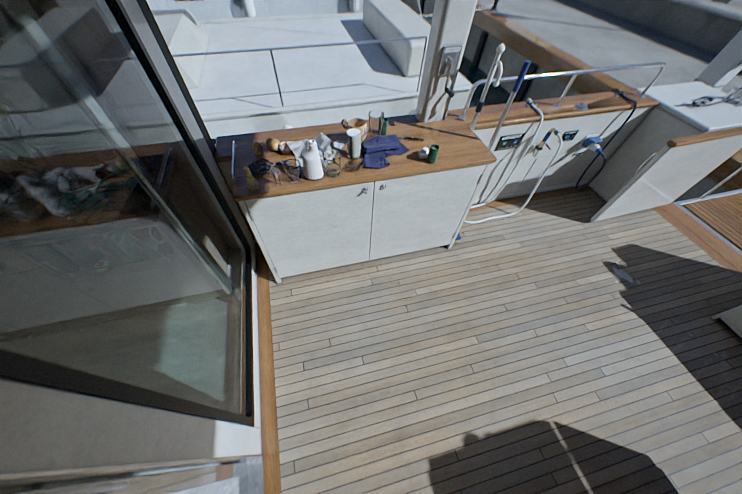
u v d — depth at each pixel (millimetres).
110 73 1164
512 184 2438
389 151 1520
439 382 1621
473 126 1732
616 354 1736
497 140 1987
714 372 1682
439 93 1625
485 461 1405
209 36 4668
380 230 1785
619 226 2388
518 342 1771
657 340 1794
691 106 2024
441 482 1353
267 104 3322
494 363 1691
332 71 3917
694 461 1420
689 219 2453
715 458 1429
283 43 4535
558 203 2546
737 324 1775
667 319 1883
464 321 1849
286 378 1620
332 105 3323
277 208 1420
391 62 4145
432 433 1472
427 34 3702
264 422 1488
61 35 1041
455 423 1501
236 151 1499
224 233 2057
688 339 1802
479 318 1863
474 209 2480
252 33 4794
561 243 2264
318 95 3481
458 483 1351
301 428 1475
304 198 1411
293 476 1356
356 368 1660
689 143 1773
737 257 2210
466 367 1674
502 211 2471
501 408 1547
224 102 3332
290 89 3565
